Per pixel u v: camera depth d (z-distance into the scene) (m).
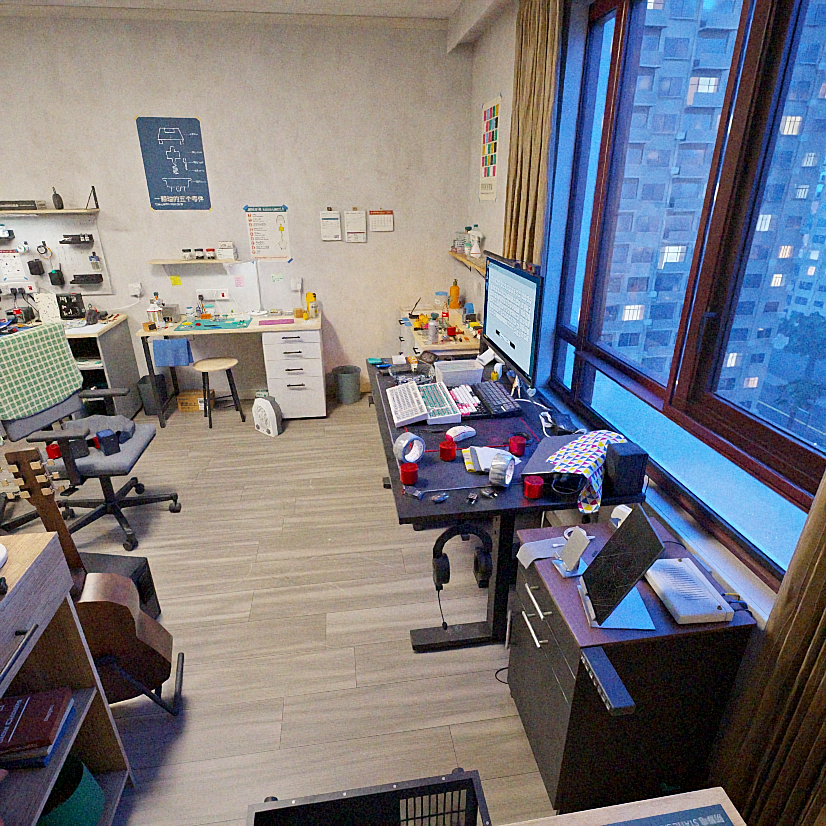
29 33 3.292
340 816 0.858
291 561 2.513
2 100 3.406
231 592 2.321
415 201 4.027
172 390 4.332
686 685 1.299
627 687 1.268
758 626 1.396
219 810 1.505
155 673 1.708
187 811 1.503
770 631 1.248
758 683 1.307
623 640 1.189
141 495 3.057
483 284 3.802
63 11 3.257
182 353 3.679
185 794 1.545
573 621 1.241
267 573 2.435
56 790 1.474
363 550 2.586
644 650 1.223
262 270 4.063
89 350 3.994
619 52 2.009
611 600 1.191
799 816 1.249
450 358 2.969
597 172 2.234
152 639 1.663
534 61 2.410
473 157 3.849
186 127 3.616
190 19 3.376
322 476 3.250
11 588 1.037
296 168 3.818
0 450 3.590
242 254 3.996
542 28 2.318
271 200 3.877
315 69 3.593
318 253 4.074
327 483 3.173
